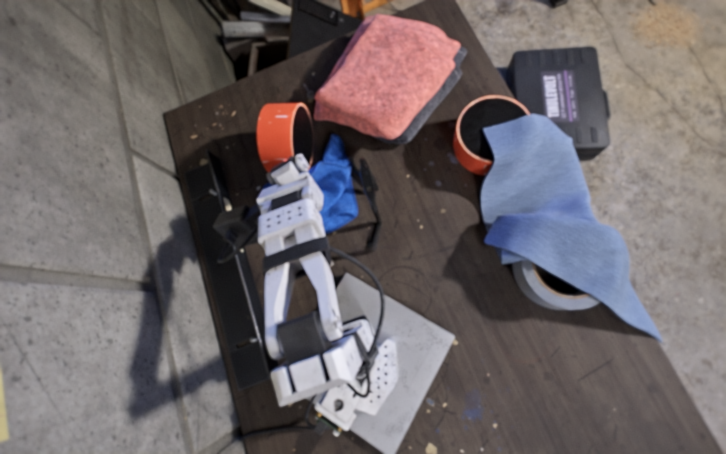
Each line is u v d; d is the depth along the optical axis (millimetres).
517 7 1510
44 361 285
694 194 1232
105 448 305
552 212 482
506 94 560
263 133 490
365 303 499
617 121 1332
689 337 1132
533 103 1275
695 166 1254
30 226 319
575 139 1222
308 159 562
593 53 1289
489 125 500
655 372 442
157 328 421
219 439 458
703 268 1173
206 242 566
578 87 1266
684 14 1398
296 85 619
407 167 553
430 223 527
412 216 533
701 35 1367
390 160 560
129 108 552
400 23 555
